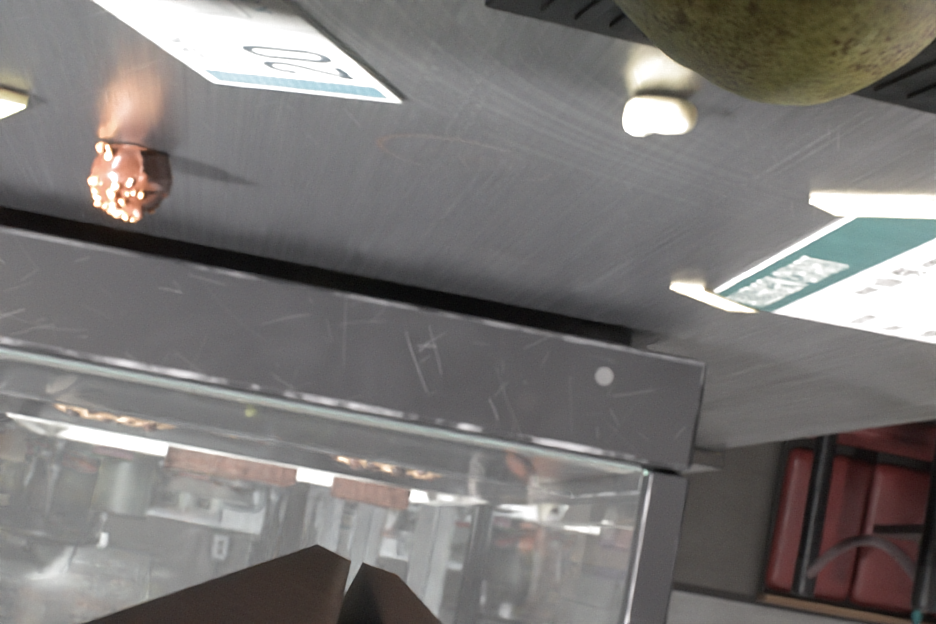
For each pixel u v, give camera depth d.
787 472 6.573
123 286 1.061
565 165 0.716
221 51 0.630
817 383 1.216
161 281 1.064
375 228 0.930
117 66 0.685
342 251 1.021
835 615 6.667
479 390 1.080
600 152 0.685
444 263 1.000
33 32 0.657
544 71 0.590
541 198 0.786
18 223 1.136
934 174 0.631
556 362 1.087
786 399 1.332
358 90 0.650
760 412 1.444
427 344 1.079
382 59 0.610
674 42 0.318
